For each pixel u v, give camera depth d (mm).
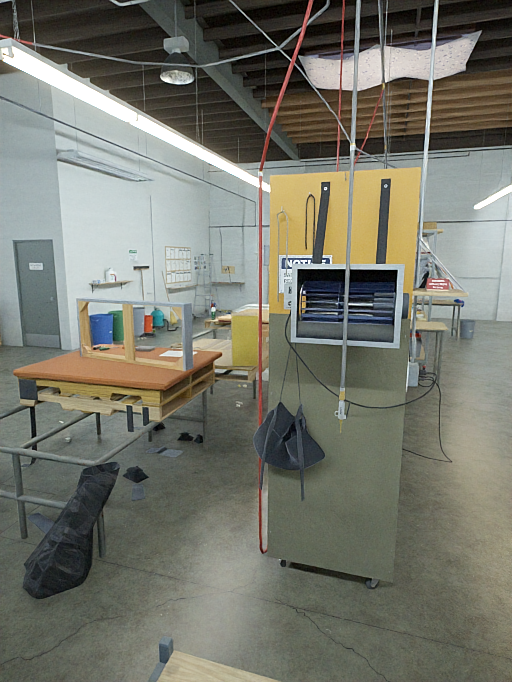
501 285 11889
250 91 8481
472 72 7468
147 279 10678
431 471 3568
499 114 10001
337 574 2408
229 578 2378
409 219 1883
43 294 8241
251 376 3975
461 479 3439
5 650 1942
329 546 2274
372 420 2087
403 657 1909
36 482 3392
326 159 12769
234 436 4264
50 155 7625
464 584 2335
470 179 11765
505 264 11771
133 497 3177
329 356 2094
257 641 1988
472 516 2948
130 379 3038
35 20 6340
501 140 11355
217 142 12062
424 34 6317
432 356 7714
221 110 9460
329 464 2193
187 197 12502
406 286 1935
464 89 8575
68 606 2187
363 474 2149
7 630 2046
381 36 3287
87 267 8531
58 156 7214
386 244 1797
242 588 2306
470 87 8539
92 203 8567
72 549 2289
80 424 4570
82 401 3197
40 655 1918
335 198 1959
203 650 1942
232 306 14466
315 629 2052
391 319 1770
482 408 5057
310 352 2119
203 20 6108
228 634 2025
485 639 1999
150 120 3674
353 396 2094
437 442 4127
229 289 14391
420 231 2171
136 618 2114
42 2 5678
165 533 2766
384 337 1752
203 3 5663
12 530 2796
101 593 2272
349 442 2141
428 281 2003
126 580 2363
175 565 2478
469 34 6115
